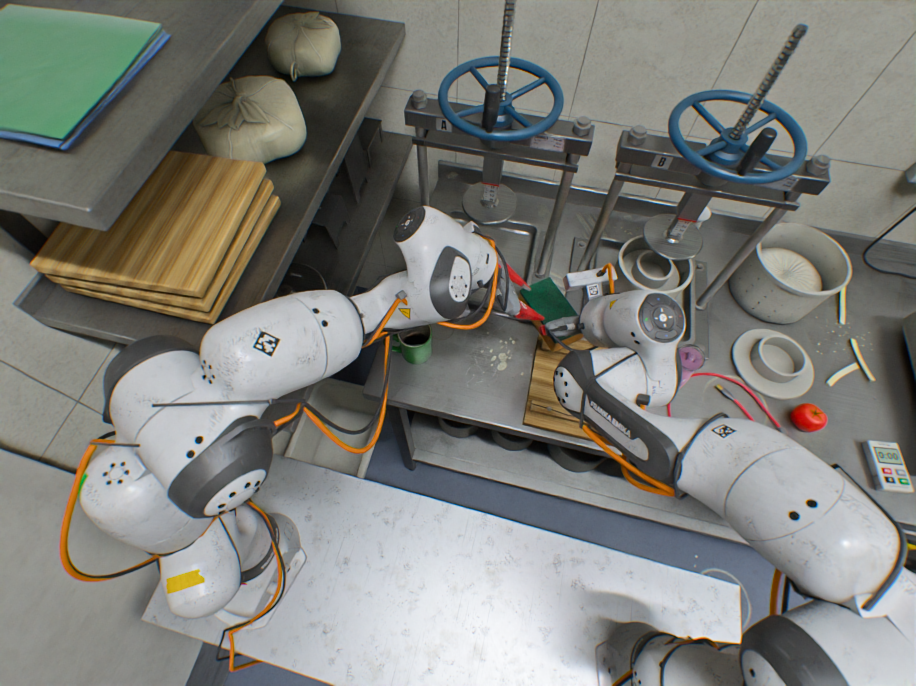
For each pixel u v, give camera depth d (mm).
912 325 1150
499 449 1720
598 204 1386
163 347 527
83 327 694
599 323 756
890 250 1277
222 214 680
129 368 506
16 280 684
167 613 993
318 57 934
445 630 981
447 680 941
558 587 1019
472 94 1209
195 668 1329
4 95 461
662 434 543
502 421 1085
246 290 726
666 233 1039
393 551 1052
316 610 997
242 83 854
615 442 609
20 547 720
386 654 961
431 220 728
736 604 1005
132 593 998
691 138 1167
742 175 755
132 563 978
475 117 897
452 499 1828
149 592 1054
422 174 1054
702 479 511
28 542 732
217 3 560
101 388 873
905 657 371
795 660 382
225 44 526
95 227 426
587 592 1015
